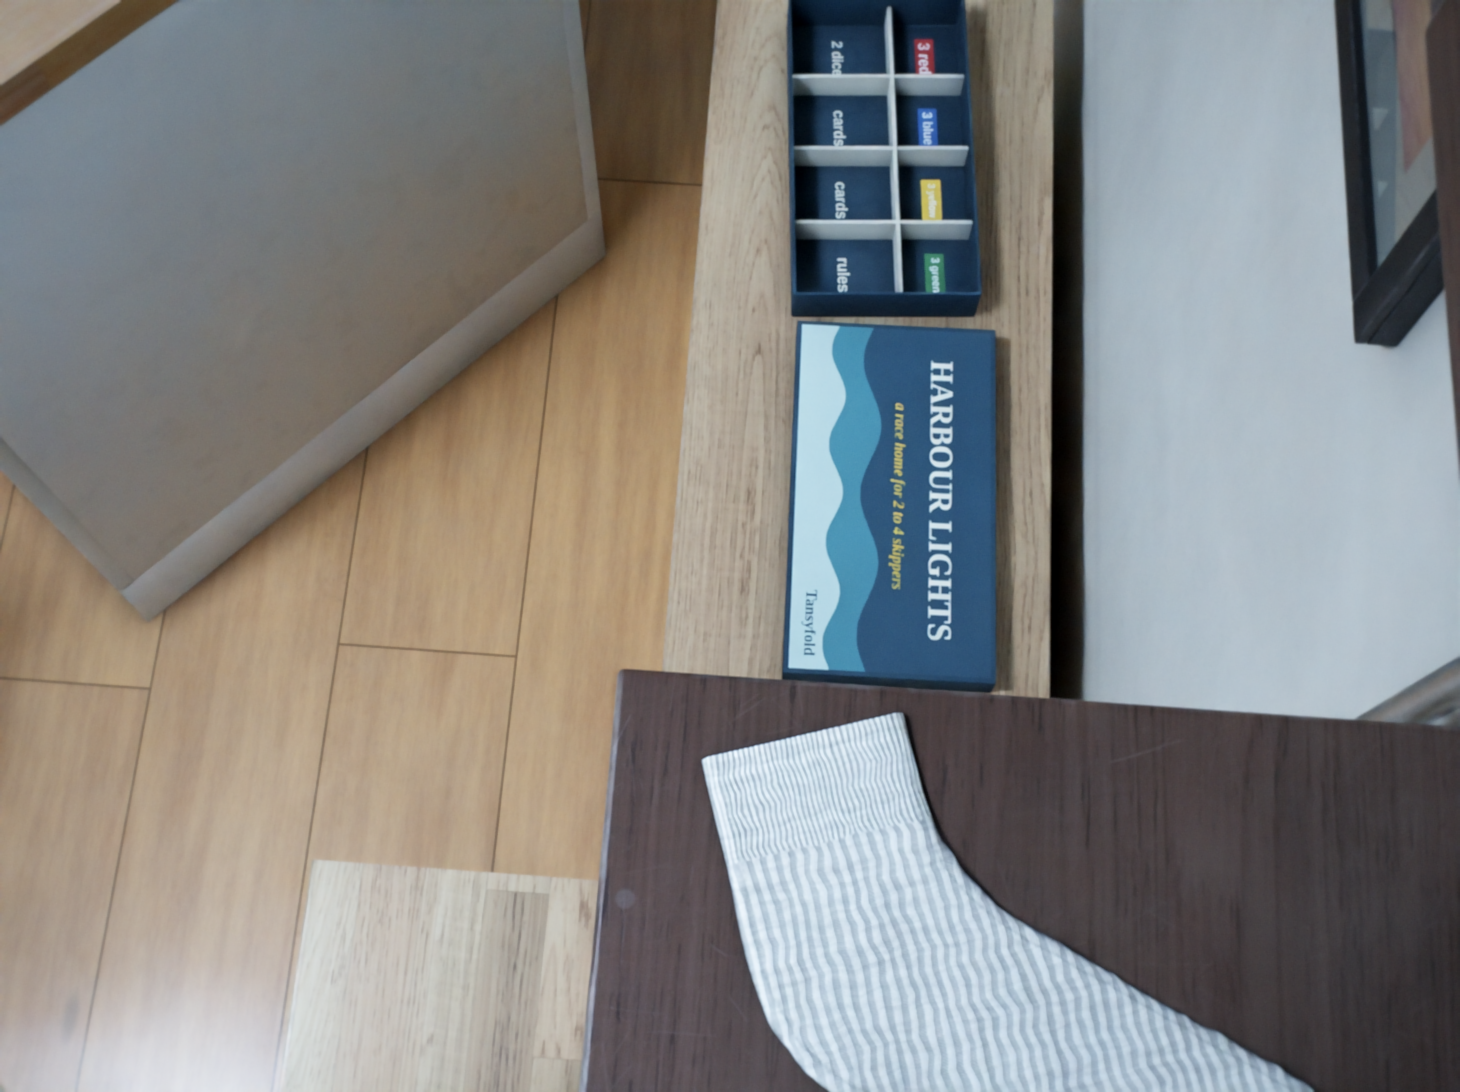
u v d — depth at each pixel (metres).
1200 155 1.423
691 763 0.652
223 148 1.609
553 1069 1.125
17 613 2.189
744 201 1.857
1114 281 1.741
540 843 2.089
